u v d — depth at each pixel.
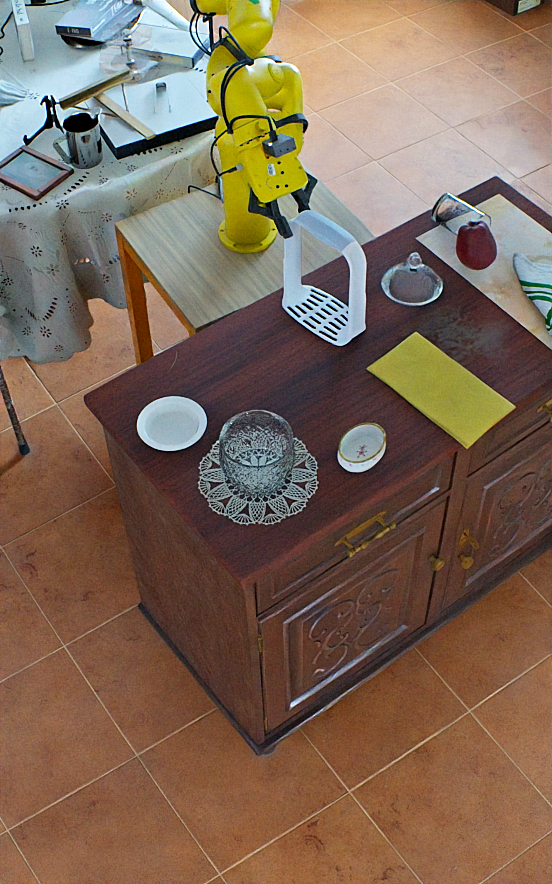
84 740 2.512
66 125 2.514
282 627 2.055
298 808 2.413
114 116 2.594
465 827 2.380
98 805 2.416
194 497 1.879
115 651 2.651
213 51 2.068
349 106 3.930
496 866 2.323
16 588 2.755
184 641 2.428
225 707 2.434
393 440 1.948
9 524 2.870
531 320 2.116
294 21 4.284
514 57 4.135
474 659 2.631
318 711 2.428
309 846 2.360
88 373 3.177
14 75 2.802
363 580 2.140
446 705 2.560
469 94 3.979
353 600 2.170
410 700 2.569
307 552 1.919
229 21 2.083
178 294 2.368
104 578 2.773
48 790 2.436
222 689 2.368
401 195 3.630
